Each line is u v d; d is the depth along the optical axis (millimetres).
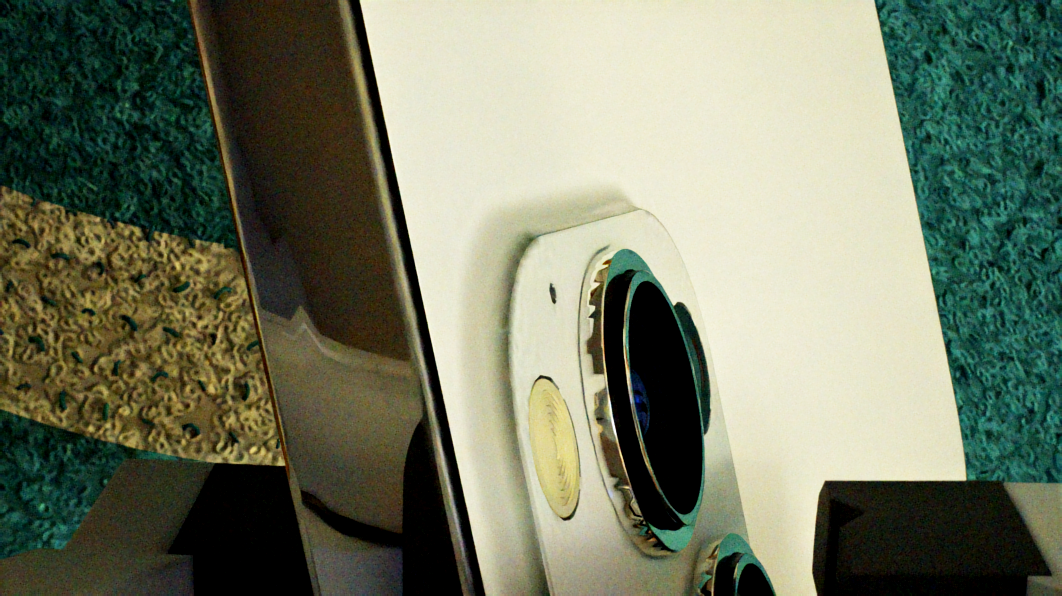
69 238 294
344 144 91
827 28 197
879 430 184
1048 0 340
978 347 317
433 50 98
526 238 101
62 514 280
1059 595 100
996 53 335
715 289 139
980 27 336
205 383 292
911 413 202
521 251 100
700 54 147
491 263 98
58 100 300
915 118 328
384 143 91
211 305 295
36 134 297
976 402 313
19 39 300
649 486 105
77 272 293
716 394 128
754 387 144
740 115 156
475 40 104
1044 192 329
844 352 176
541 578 94
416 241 92
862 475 174
